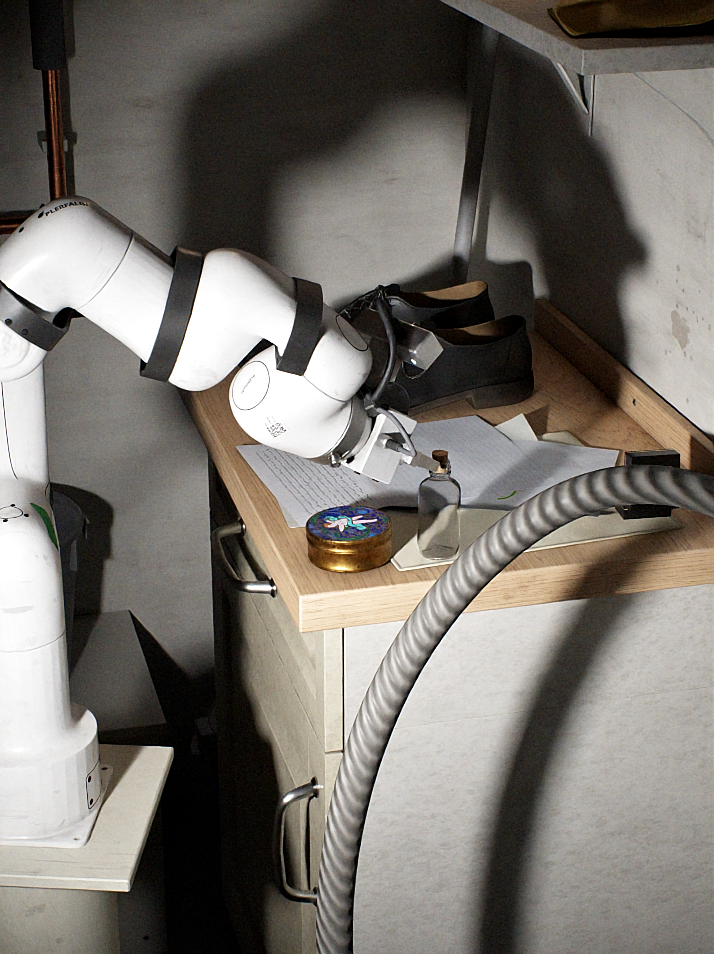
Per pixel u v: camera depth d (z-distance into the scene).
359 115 2.608
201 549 2.795
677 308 2.010
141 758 1.777
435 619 1.517
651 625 1.856
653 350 2.084
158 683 2.861
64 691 1.648
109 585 2.780
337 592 1.722
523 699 1.851
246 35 2.529
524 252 2.464
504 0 1.833
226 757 2.416
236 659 2.273
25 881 1.606
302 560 1.782
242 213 2.619
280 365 1.551
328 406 1.579
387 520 1.778
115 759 1.775
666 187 2.007
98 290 1.501
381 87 2.601
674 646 1.872
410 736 1.835
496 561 1.510
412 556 1.783
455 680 1.823
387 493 1.910
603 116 2.157
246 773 2.284
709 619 1.870
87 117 2.517
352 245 2.677
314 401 1.570
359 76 2.588
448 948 1.942
